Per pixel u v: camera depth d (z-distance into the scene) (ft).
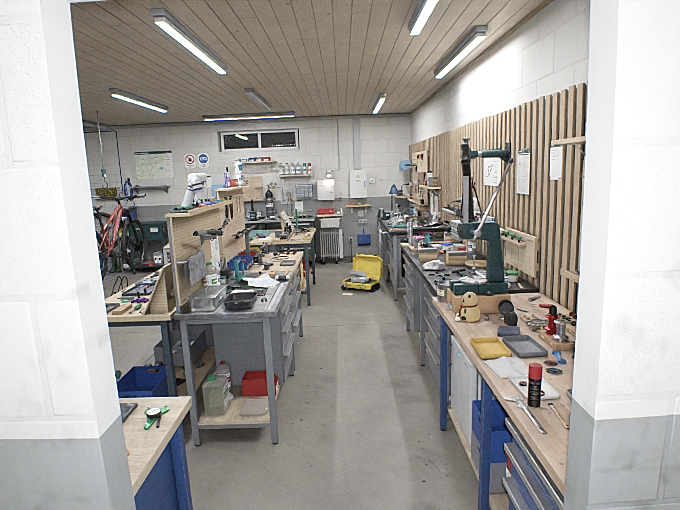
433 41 11.886
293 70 14.741
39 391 2.911
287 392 11.869
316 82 16.912
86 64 12.617
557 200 8.631
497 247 8.337
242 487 8.265
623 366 2.903
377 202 28.223
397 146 27.638
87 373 2.892
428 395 11.427
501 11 9.648
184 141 27.504
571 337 7.003
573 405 3.261
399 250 19.500
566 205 8.283
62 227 2.724
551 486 4.130
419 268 11.963
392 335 15.670
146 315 8.967
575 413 3.233
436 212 19.318
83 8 8.453
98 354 3.024
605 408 2.955
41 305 2.810
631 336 2.867
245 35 10.750
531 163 9.880
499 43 11.861
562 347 6.505
